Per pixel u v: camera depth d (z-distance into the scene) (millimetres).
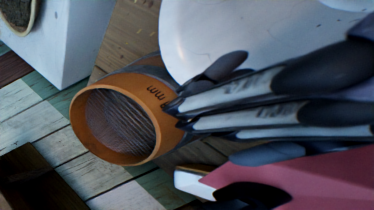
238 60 59
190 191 287
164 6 127
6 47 606
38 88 531
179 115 64
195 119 66
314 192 100
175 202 376
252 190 118
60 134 475
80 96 277
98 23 292
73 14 253
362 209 91
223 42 129
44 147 475
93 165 434
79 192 424
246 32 122
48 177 416
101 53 275
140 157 295
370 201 85
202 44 134
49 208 396
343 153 99
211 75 64
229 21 122
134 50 225
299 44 110
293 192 108
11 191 277
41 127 493
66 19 257
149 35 197
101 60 285
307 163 102
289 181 107
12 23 349
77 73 411
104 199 408
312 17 106
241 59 59
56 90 516
